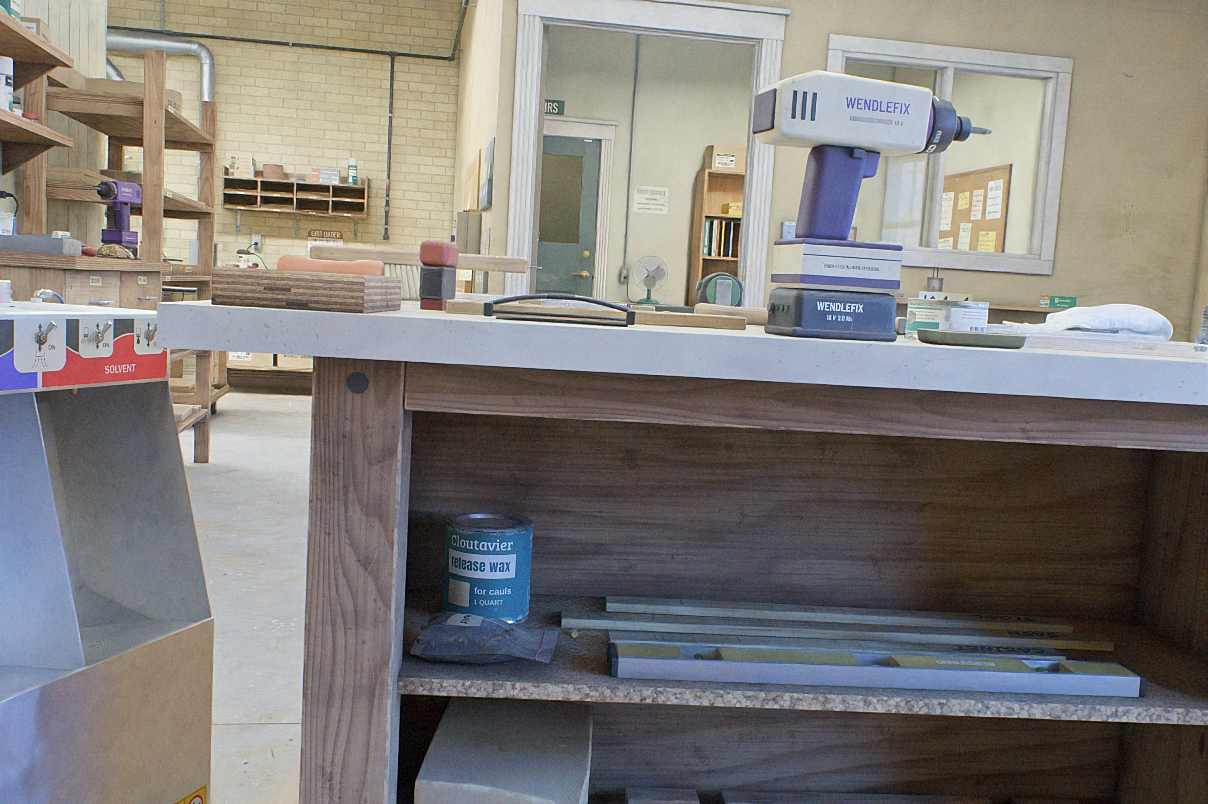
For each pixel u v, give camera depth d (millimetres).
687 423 1152
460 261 1754
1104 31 5500
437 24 8714
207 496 4513
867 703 1240
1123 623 1597
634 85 9022
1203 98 5629
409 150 8786
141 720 1429
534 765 1345
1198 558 1469
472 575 1400
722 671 1255
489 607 1403
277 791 1996
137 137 5025
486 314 1104
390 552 1151
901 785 1629
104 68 5061
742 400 1152
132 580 1588
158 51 3958
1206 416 1178
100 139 5040
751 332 1174
